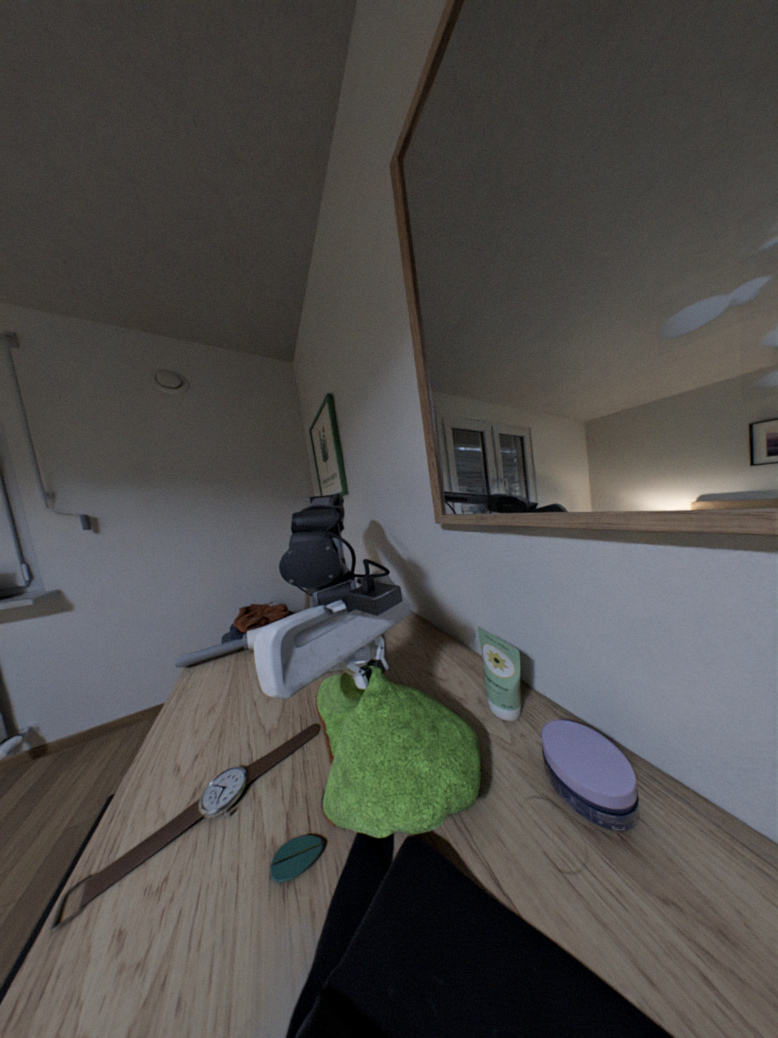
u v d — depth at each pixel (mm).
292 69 483
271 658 196
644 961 132
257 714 318
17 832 714
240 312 1039
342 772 201
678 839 176
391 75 379
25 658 937
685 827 182
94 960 146
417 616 562
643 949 135
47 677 963
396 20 353
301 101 521
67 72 467
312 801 217
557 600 281
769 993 121
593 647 255
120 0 407
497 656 291
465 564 406
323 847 187
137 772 255
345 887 159
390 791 182
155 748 281
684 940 137
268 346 1260
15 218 674
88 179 611
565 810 197
